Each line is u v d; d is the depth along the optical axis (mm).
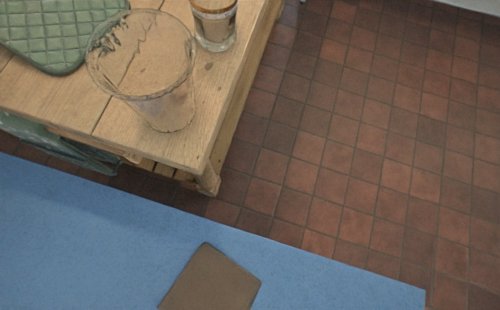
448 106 1515
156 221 531
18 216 516
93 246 509
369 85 1520
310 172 1342
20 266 492
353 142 1407
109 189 542
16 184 533
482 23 1715
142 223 528
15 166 543
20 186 532
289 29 1597
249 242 531
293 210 1281
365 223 1286
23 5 428
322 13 1651
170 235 525
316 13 1648
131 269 502
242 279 499
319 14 1647
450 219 1322
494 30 1703
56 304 478
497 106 1537
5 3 424
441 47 1637
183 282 491
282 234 1244
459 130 1474
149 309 485
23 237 506
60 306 477
